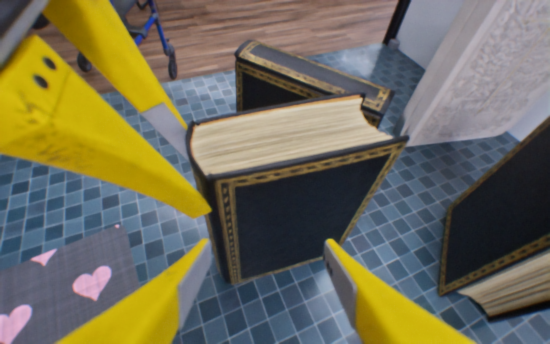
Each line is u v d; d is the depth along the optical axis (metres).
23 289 0.291
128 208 0.359
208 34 2.261
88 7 0.126
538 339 0.289
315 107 0.201
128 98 0.164
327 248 0.145
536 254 0.202
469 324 0.294
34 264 0.308
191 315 0.285
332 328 0.285
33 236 0.329
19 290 0.290
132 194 0.372
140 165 0.115
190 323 0.281
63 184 0.376
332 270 0.133
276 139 0.178
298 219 0.222
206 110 0.488
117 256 0.318
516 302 0.263
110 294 0.293
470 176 0.424
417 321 0.078
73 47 2.029
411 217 0.373
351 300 0.103
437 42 0.570
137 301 0.088
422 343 0.069
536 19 0.310
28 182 0.375
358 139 0.182
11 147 0.078
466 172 0.429
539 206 0.215
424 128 0.427
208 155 0.168
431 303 0.305
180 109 0.486
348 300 0.107
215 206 0.176
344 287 0.113
